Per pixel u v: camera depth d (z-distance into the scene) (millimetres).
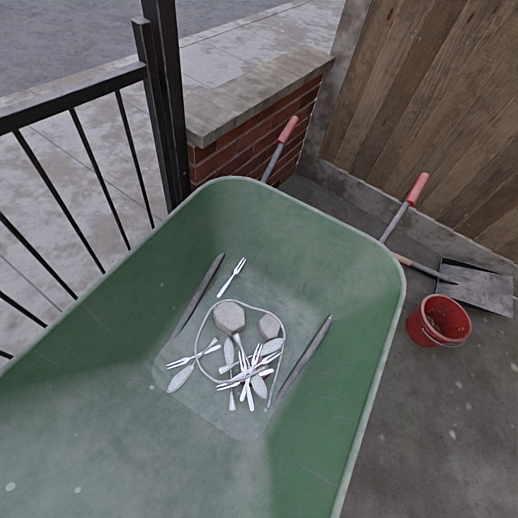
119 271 630
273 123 1175
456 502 947
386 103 1242
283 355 809
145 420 638
